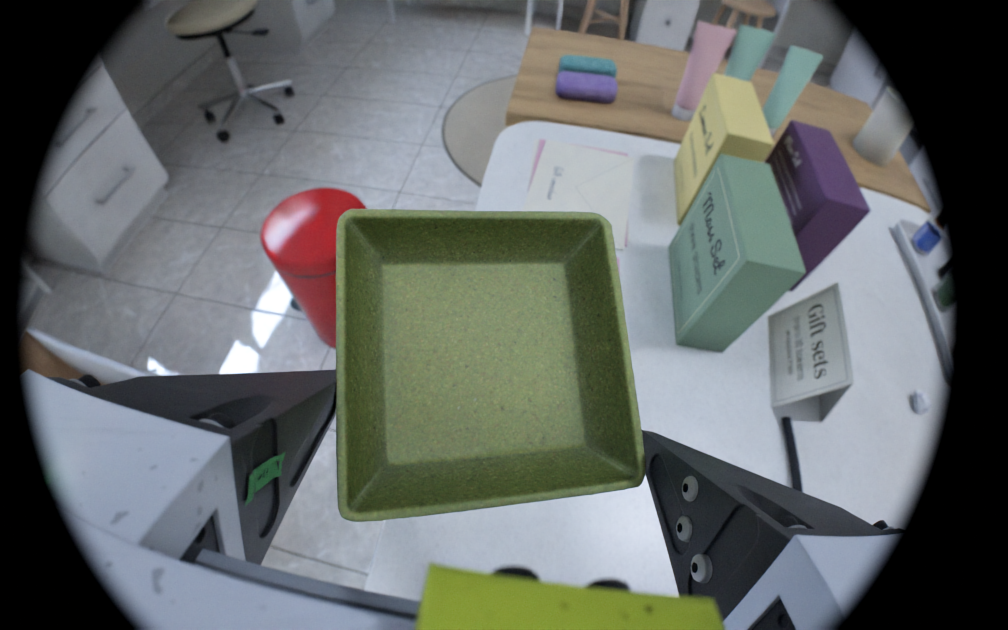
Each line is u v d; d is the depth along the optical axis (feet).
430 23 7.858
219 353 3.816
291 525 3.045
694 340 1.149
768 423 1.063
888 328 1.243
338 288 0.369
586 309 0.444
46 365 3.044
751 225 0.915
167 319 4.000
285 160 5.383
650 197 1.530
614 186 1.540
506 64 6.933
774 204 0.960
